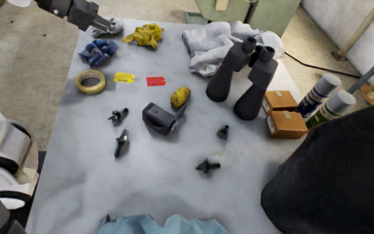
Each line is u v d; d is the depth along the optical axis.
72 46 2.038
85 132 0.691
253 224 0.609
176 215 0.538
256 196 0.660
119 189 0.603
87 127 0.703
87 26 0.739
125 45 0.990
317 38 2.992
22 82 1.690
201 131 0.771
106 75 0.856
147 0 2.818
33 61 1.841
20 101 1.584
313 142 0.545
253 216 0.622
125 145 0.688
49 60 1.880
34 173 0.971
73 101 0.755
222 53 0.946
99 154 0.655
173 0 2.941
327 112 0.758
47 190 0.570
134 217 0.521
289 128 0.779
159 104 0.813
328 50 2.840
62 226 0.528
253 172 0.708
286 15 2.186
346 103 0.702
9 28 2.039
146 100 0.814
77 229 0.530
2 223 0.346
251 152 0.754
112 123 0.728
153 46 0.984
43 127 1.491
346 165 0.442
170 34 1.106
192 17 2.554
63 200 0.563
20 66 1.783
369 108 0.420
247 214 0.623
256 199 0.654
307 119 0.902
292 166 0.588
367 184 0.408
